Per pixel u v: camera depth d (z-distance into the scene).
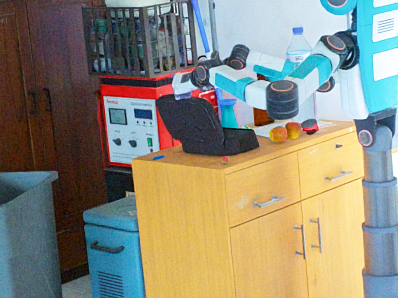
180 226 4.097
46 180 4.306
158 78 5.040
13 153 5.581
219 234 3.969
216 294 4.044
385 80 3.855
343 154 4.380
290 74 3.559
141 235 4.254
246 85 3.533
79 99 5.849
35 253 4.223
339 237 4.403
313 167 4.256
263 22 5.019
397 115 4.964
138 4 5.042
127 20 5.104
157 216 4.170
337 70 4.167
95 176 5.965
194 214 4.034
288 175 4.157
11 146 5.570
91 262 4.578
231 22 5.148
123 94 5.194
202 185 3.975
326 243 4.348
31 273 4.202
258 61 4.267
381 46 3.820
